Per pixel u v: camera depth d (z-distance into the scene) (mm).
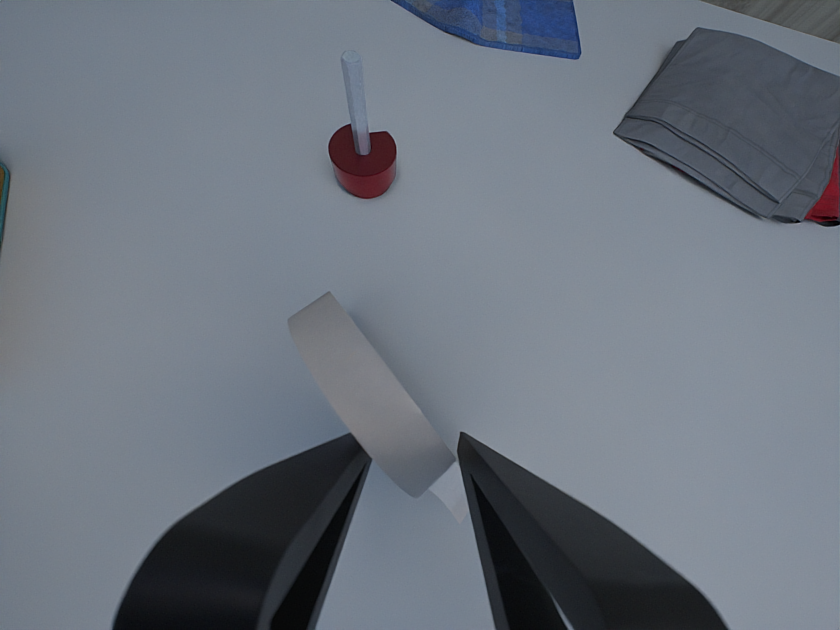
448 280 197
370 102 237
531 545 58
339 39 255
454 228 210
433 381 176
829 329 216
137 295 174
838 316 220
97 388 157
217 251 187
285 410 163
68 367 159
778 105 247
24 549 135
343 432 163
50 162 193
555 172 235
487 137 238
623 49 290
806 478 181
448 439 167
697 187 245
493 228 213
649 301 208
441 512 156
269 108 225
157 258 181
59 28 227
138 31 234
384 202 210
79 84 214
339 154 184
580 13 300
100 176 194
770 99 248
